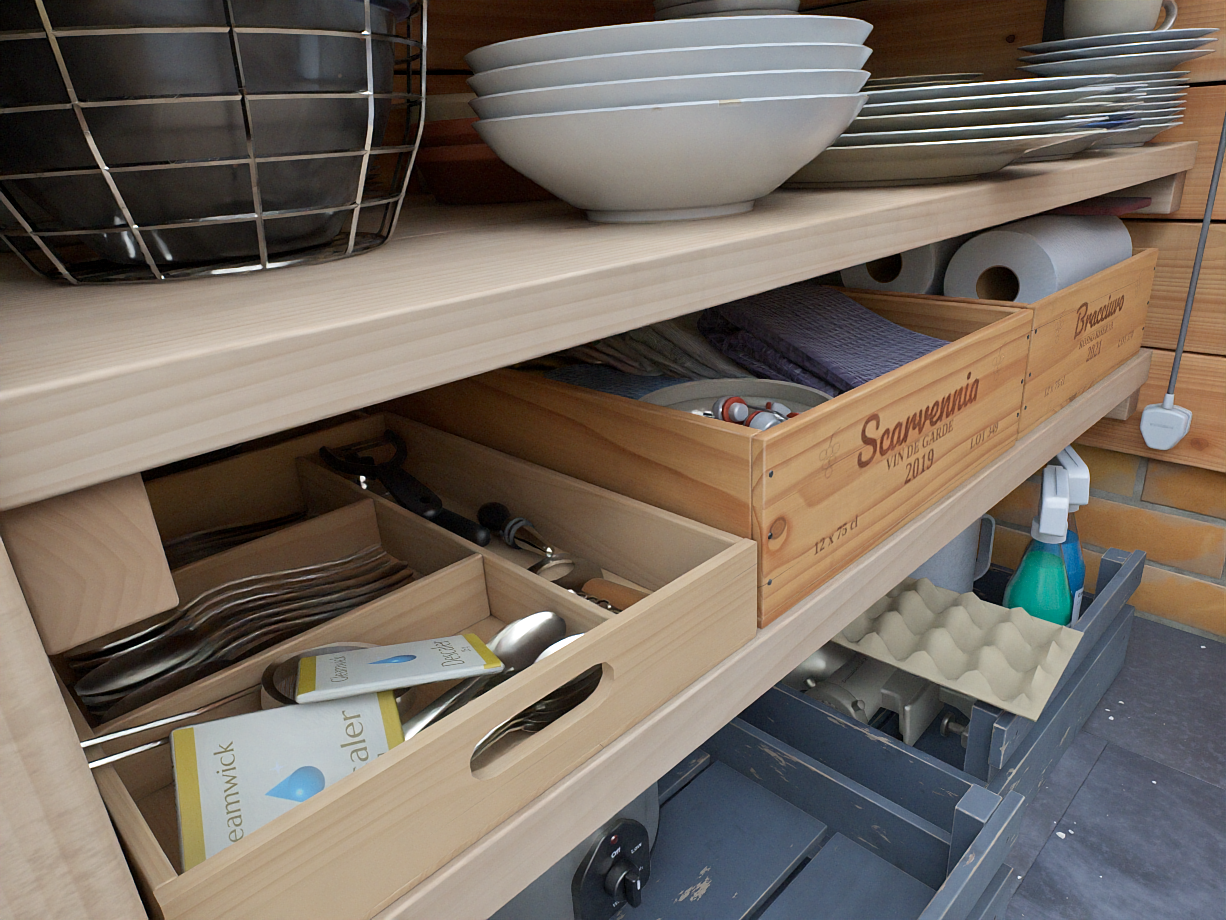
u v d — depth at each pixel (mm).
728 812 802
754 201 469
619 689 391
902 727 838
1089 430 1061
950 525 633
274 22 313
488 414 616
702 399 634
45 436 194
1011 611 808
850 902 701
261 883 276
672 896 718
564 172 417
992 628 785
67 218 351
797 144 404
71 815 206
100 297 314
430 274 316
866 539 546
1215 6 847
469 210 608
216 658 450
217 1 298
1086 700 905
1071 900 731
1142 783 850
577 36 362
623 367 767
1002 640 769
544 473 561
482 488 626
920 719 847
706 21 352
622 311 321
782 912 696
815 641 516
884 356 663
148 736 370
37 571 208
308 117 339
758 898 711
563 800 373
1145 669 1019
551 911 644
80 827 208
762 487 443
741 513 460
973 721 731
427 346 262
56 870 207
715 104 364
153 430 211
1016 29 981
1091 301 777
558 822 375
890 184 572
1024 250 781
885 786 814
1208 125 880
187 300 294
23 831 199
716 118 370
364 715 355
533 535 563
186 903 258
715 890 720
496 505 596
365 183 744
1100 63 790
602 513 527
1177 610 1083
